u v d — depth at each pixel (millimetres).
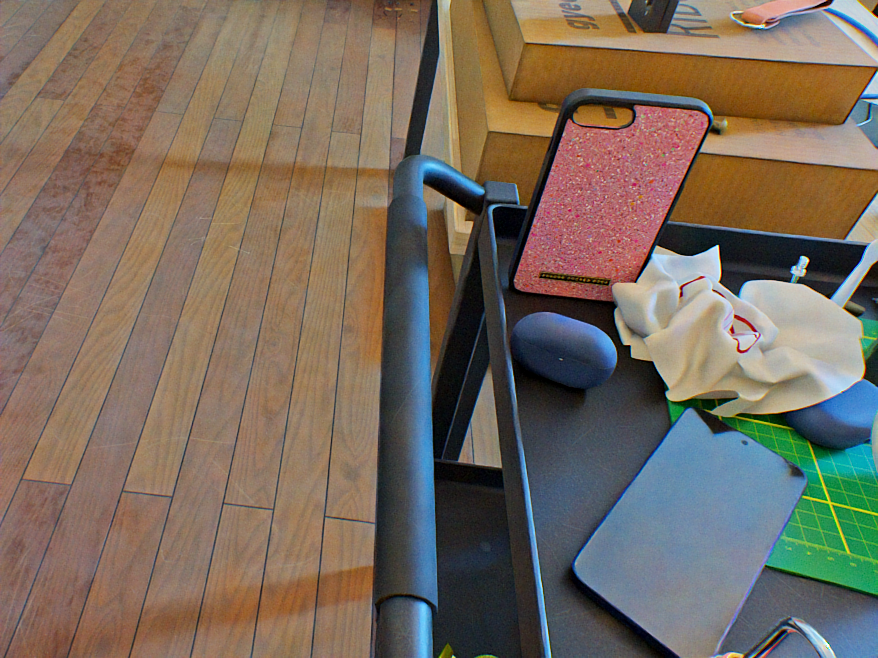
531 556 379
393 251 494
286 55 2532
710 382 497
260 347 1563
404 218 514
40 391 1452
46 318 1591
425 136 2209
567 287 559
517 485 415
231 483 1328
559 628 388
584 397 499
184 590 1188
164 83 2344
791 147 654
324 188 1990
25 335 1553
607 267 544
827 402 473
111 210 1868
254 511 1292
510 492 428
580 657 378
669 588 397
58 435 1382
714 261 558
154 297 1653
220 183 1979
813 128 679
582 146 483
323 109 2289
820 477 462
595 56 656
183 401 1451
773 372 488
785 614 401
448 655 697
